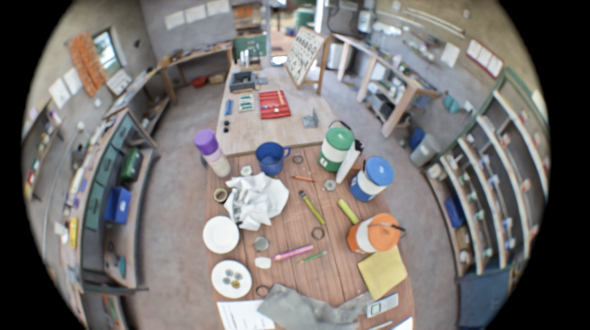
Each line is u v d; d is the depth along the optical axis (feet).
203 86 8.780
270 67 3.615
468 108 2.668
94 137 2.298
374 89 7.970
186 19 5.306
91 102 2.244
